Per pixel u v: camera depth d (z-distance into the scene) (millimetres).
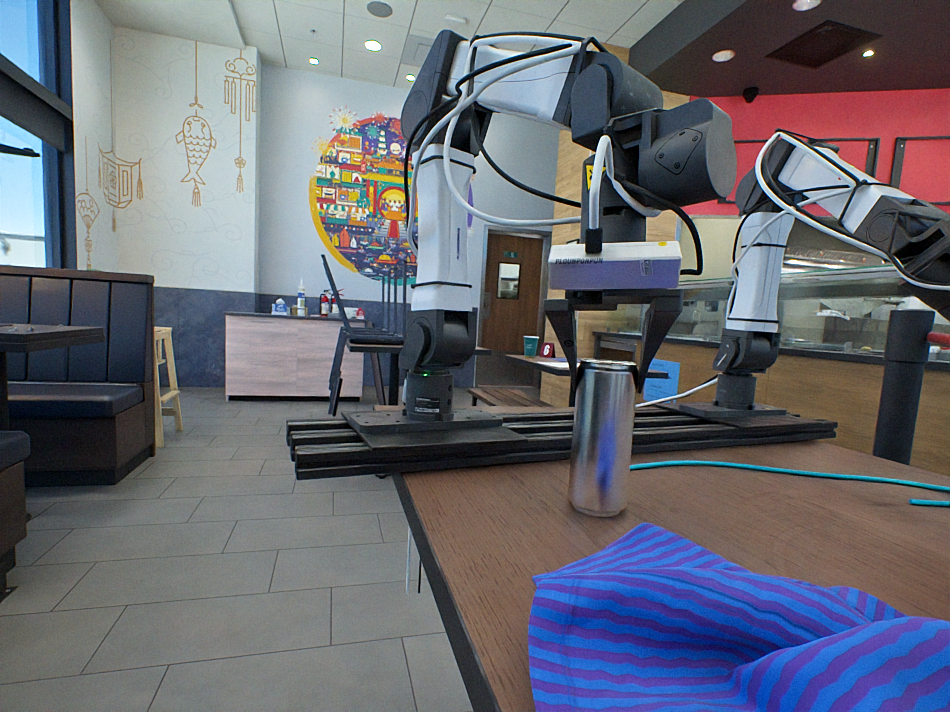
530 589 337
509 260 6724
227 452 3140
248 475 2742
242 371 4749
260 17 4664
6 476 1614
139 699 1172
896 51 4059
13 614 1453
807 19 3716
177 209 5192
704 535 443
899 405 1035
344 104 5819
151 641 1373
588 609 261
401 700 1216
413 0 4277
